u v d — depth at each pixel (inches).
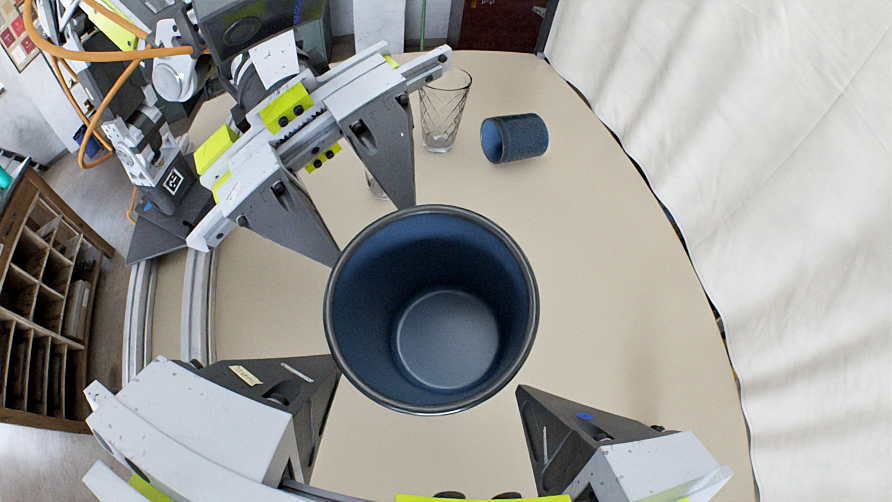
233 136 5.60
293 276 14.82
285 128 5.49
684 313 16.44
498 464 11.71
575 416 3.56
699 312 16.61
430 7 74.40
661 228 19.60
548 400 4.23
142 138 8.55
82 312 26.73
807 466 6.13
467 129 21.56
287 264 15.09
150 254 11.99
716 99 12.96
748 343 13.55
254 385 2.43
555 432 3.41
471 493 10.91
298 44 7.44
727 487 10.32
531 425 4.16
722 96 12.38
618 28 18.87
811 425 7.07
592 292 16.41
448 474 11.29
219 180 5.61
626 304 16.29
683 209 19.19
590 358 14.57
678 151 17.83
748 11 7.48
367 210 17.25
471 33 75.10
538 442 3.78
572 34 24.10
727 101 12.17
